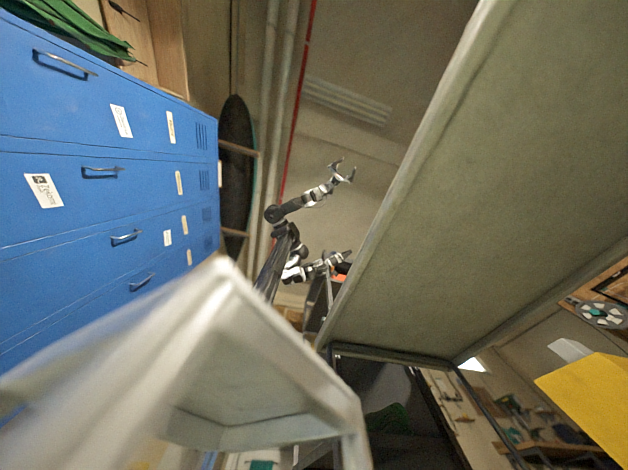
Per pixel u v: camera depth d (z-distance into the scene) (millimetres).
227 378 252
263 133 2079
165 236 948
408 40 1932
